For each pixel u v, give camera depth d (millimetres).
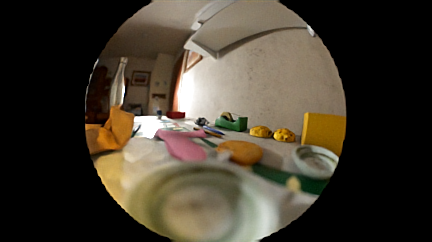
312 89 150
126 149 82
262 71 314
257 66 328
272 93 293
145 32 572
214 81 563
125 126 98
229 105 475
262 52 290
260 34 262
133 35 448
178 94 1178
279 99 272
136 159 71
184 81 985
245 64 375
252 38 307
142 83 1538
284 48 199
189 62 880
